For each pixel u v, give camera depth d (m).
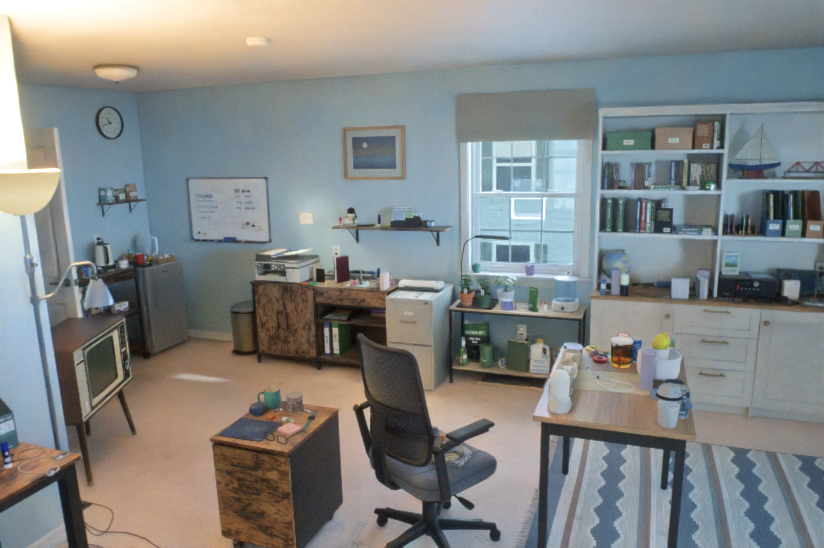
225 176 5.726
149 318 5.562
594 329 4.348
